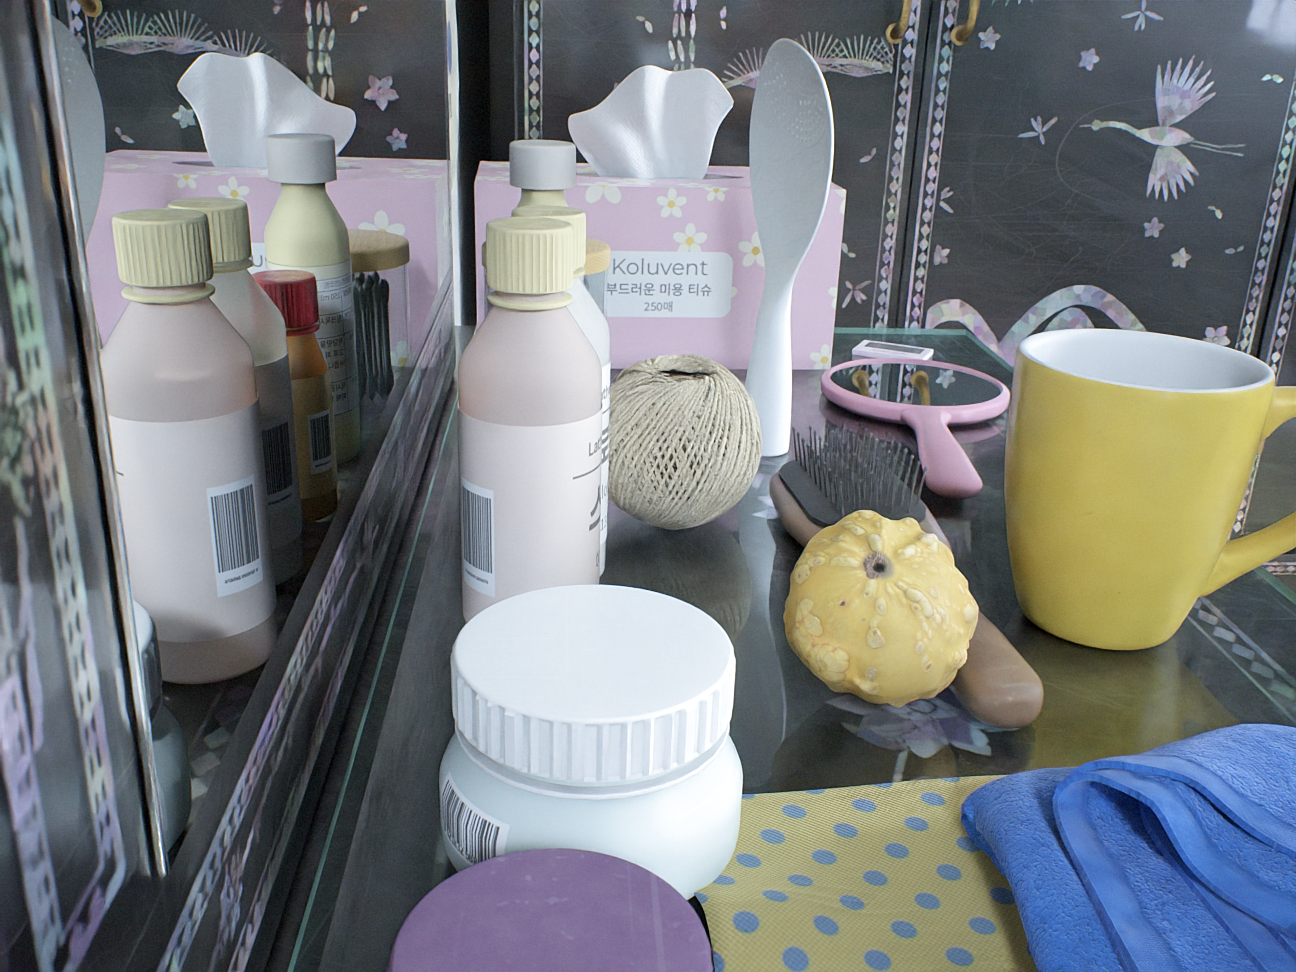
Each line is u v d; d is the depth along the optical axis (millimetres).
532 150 576
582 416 398
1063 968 287
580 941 236
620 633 335
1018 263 1436
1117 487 428
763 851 345
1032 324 1463
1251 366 452
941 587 386
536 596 355
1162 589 445
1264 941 287
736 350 812
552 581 412
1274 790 323
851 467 580
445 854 348
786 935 307
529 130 1349
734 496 542
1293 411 437
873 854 346
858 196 1396
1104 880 304
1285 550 455
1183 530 432
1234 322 1478
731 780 331
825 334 814
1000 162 1392
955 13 1331
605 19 1312
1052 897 304
